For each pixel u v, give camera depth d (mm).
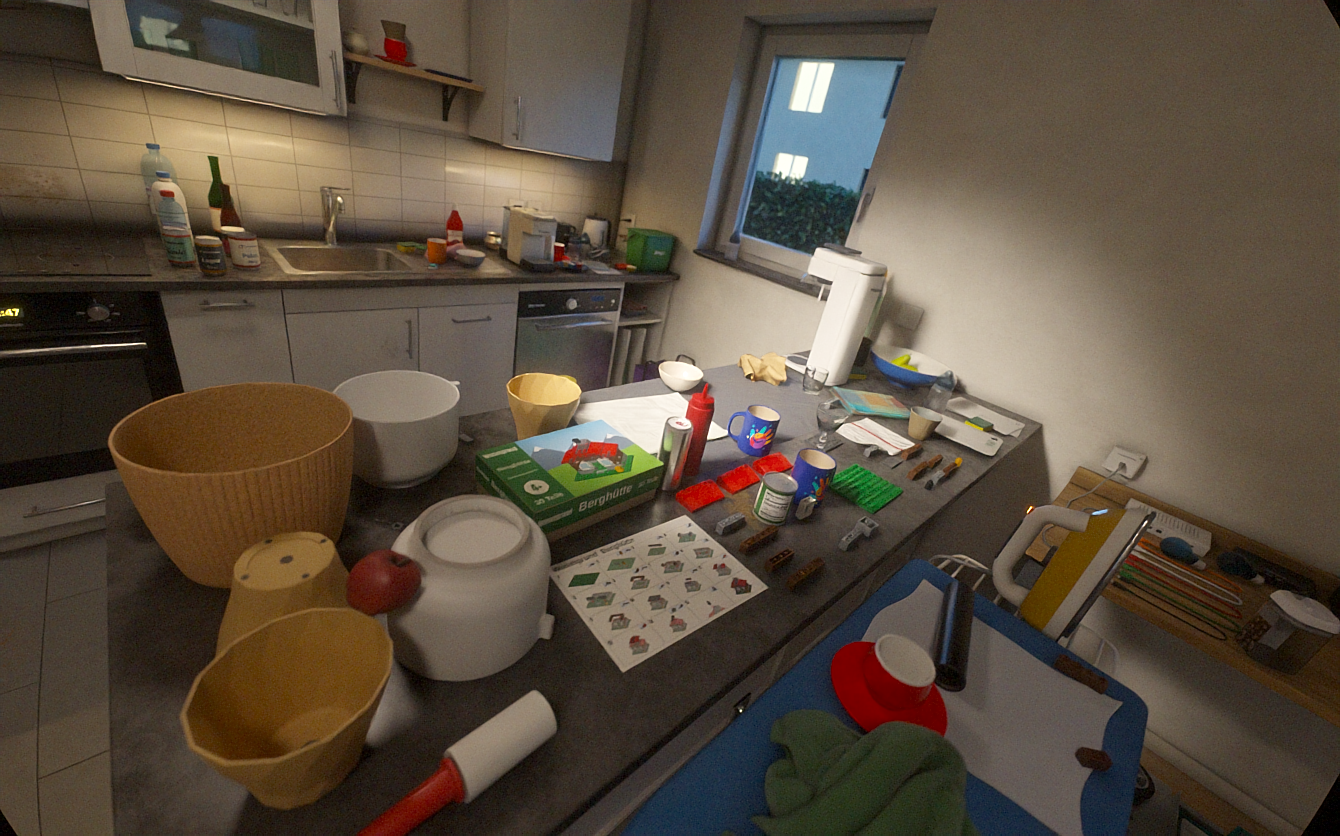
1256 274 1437
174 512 595
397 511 862
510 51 2142
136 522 748
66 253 1587
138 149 1822
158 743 516
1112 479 1731
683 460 1028
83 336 1508
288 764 421
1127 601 1247
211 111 1896
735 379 1679
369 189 2318
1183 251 1527
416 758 542
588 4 2266
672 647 722
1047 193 1726
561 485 873
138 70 1526
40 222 1751
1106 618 1809
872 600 907
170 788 487
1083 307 1708
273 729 530
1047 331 1788
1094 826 630
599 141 2586
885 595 924
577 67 2353
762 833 555
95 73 1692
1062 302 1745
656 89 2884
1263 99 1377
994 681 795
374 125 2229
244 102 1941
